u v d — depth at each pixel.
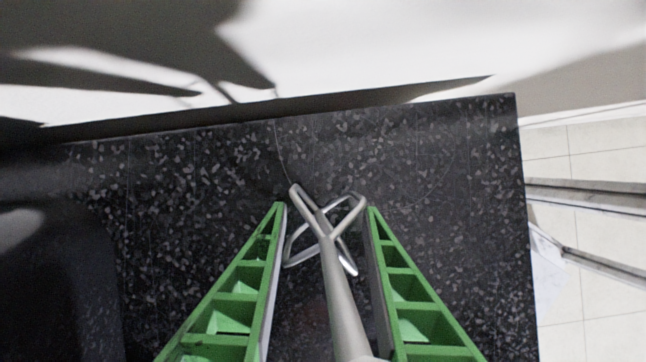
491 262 0.199
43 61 0.102
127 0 0.075
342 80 0.175
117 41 0.095
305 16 0.094
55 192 0.193
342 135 0.196
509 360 0.201
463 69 0.181
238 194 0.195
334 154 0.196
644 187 0.418
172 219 0.195
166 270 0.195
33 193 0.193
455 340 0.092
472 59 0.162
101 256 0.159
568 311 1.126
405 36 0.120
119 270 0.195
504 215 0.199
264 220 0.133
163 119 0.223
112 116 0.194
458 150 0.197
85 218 0.159
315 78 0.164
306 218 0.125
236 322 0.103
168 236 0.195
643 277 0.738
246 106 0.213
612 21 0.127
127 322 0.196
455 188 0.198
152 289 0.196
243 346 0.085
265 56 0.124
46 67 0.108
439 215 0.198
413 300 0.113
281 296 0.197
